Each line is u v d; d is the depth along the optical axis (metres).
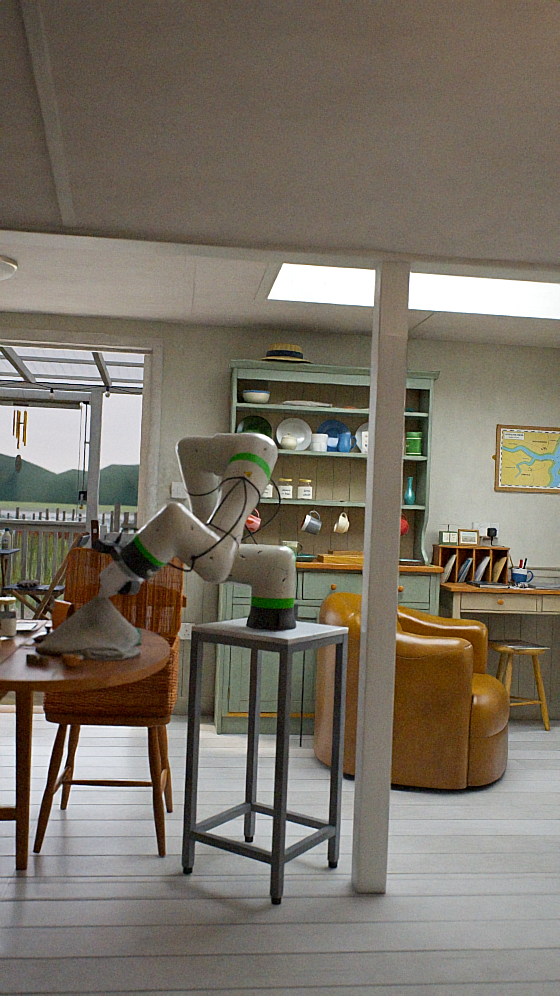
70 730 3.080
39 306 4.392
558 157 2.148
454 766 3.478
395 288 2.576
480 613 4.835
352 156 2.150
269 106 1.986
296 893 2.535
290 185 2.261
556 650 4.885
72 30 1.781
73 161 2.176
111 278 3.786
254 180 2.243
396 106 1.983
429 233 2.465
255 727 2.907
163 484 4.646
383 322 2.571
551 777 3.781
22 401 7.189
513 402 4.876
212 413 4.679
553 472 4.888
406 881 2.649
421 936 2.307
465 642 3.531
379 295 2.578
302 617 4.327
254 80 1.910
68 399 7.148
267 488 4.512
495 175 2.216
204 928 2.302
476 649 4.090
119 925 2.299
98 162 2.179
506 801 3.436
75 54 1.843
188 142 2.105
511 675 4.517
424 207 2.348
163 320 4.606
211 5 1.719
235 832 2.992
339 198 2.313
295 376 4.498
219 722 4.268
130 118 2.027
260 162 2.174
